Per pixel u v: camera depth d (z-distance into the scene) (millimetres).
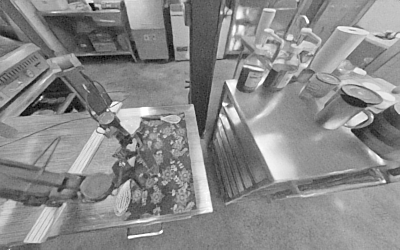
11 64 872
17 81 923
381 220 1068
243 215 1074
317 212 1096
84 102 1527
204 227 1020
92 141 684
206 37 700
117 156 456
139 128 557
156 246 946
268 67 1014
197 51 753
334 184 654
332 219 1067
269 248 950
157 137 726
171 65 2679
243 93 683
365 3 2566
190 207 518
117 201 530
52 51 1290
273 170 424
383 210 1113
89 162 630
